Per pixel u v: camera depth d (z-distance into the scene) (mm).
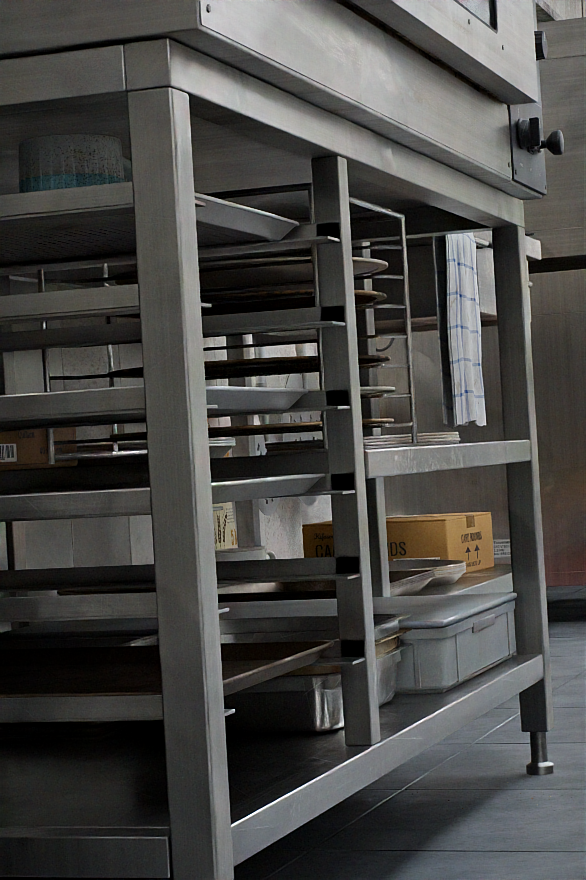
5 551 3168
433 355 5194
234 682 1801
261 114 1848
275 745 2124
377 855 2379
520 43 2591
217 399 1850
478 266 3678
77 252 2094
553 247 5093
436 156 2422
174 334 1643
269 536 4638
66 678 2015
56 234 1919
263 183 2574
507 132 2690
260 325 2113
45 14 1665
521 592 2879
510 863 2290
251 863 2375
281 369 2496
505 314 2882
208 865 1639
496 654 2726
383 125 2165
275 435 4717
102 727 2233
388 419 2336
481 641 2650
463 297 3286
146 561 3953
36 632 2645
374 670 2100
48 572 2192
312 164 2093
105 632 2610
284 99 1913
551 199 5093
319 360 2170
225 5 1681
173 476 1645
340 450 2087
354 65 2029
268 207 2828
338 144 2070
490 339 5147
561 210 5086
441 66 2374
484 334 5151
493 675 2640
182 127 1659
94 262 2149
